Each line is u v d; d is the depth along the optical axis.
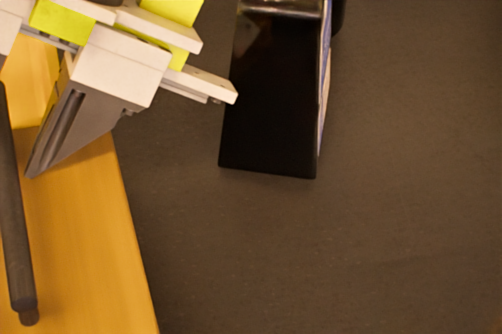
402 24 0.737
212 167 0.640
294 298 0.577
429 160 0.650
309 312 0.571
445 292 0.583
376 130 0.666
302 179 0.636
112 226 0.533
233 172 0.638
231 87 0.562
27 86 0.678
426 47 0.721
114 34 0.516
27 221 0.534
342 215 0.618
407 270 0.592
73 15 0.498
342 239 0.606
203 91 0.551
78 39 0.503
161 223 0.610
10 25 0.504
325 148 0.654
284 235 0.607
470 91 0.693
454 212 0.622
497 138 0.664
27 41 0.707
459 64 0.710
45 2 0.492
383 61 0.710
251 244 0.601
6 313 0.496
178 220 0.612
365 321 0.568
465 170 0.645
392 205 0.624
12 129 0.578
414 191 0.632
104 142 0.572
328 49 0.629
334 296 0.579
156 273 0.586
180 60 0.540
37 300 0.454
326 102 0.657
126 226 0.534
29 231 0.530
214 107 0.675
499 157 0.653
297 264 0.593
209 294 0.577
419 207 0.624
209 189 0.628
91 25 0.502
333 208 0.621
